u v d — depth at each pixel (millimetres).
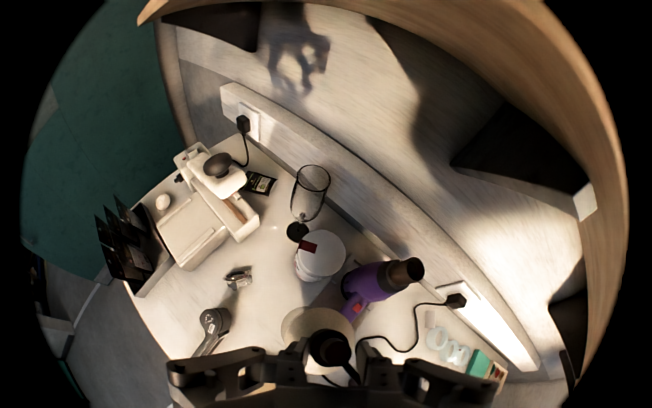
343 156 324
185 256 286
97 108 245
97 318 489
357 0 62
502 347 274
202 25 146
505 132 95
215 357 56
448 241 294
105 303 608
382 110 245
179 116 768
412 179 291
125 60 230
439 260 291
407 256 346
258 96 369
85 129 231
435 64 148
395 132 257
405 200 311
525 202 159
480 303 269
